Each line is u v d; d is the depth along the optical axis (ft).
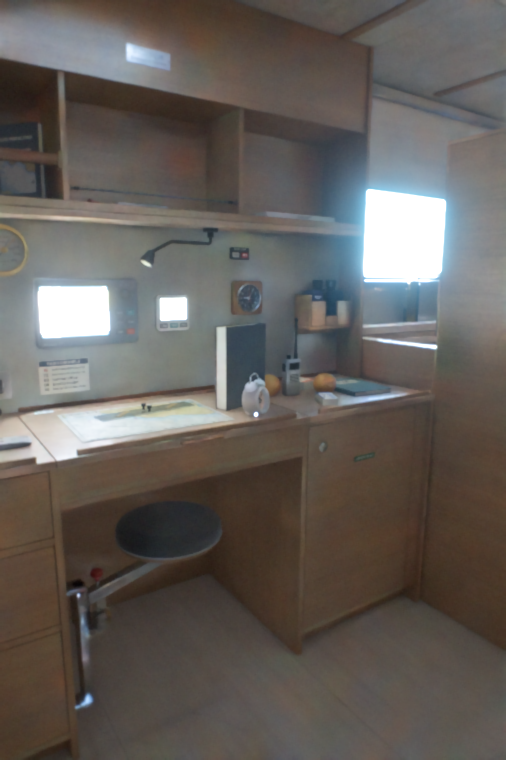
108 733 4.577
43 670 4.029
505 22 5.582
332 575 5.655
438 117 8.222
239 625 6.059
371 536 5.905
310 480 5.250
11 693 3.918
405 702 4.941
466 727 4.653
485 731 4.608
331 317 6.703
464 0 5.153
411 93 7.863
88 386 5.433
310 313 6.506
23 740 4.028
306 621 5.550
